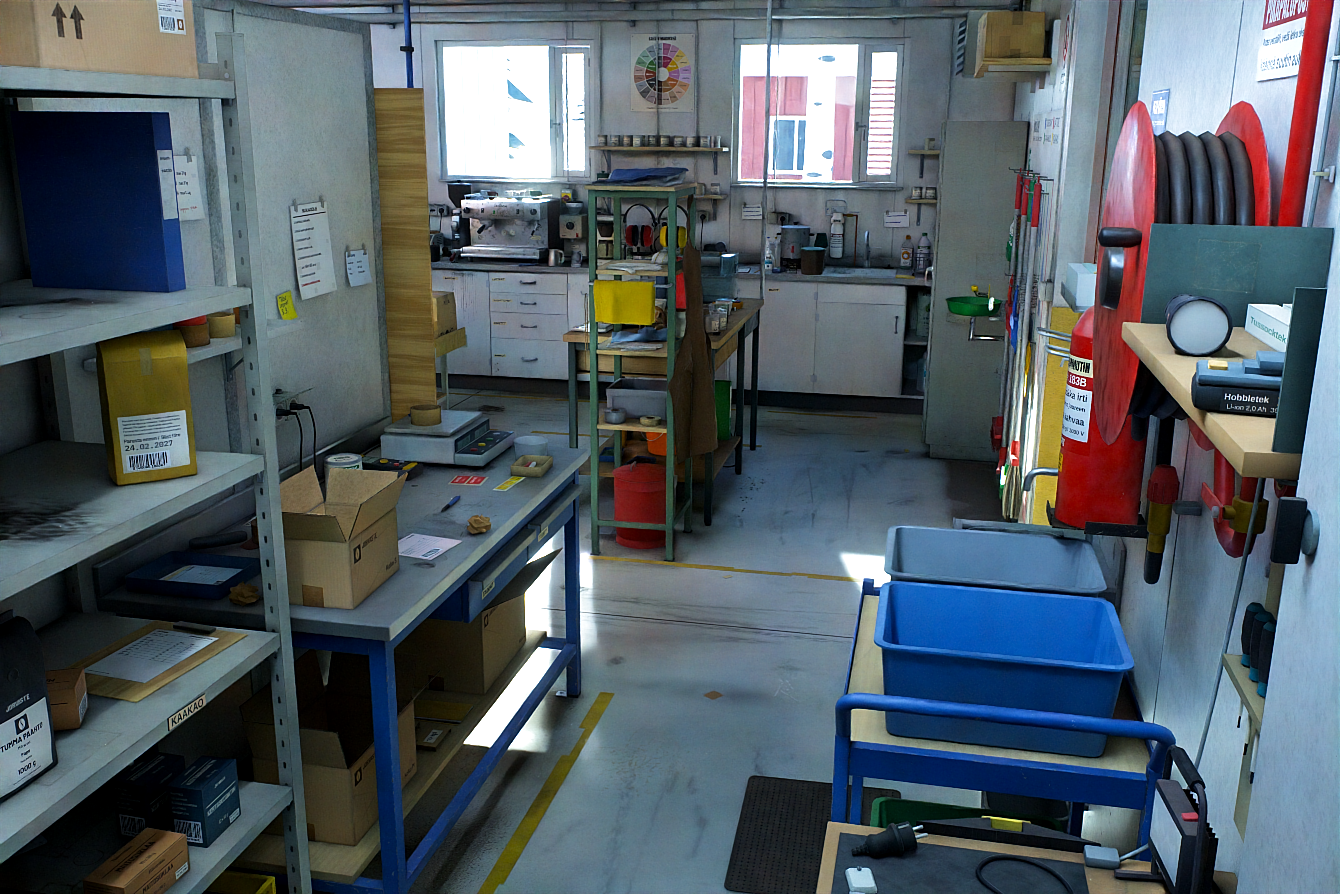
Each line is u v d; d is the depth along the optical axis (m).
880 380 7.986
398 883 2.656
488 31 8.575
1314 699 0.798
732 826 3.279
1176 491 1.956
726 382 6.397
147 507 2.003
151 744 2.037
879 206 8.300
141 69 1.944
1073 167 4.434
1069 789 1.854
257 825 2.391
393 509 2.729
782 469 6.728
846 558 5.339
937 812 2.614
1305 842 0.797
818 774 3.548
